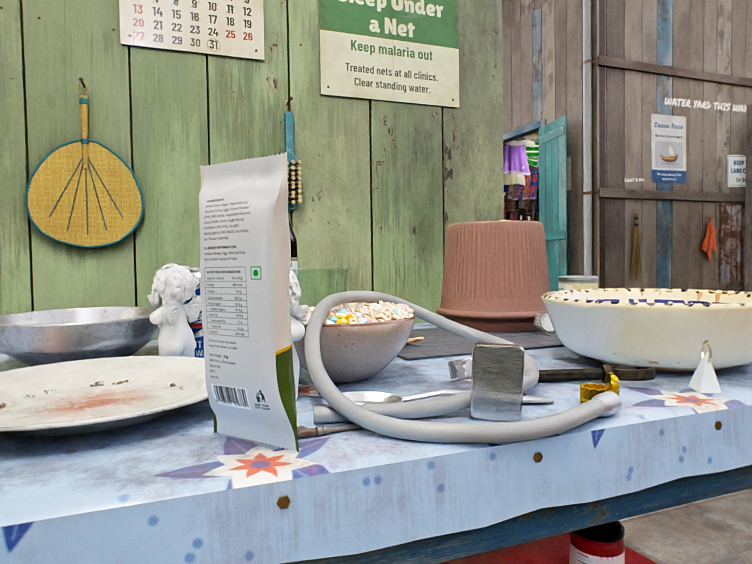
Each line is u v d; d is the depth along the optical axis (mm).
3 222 1116
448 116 1474
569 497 372
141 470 313
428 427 351
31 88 1127
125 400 463
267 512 300
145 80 1204
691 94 4812
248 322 334
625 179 4565
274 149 1310
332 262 1370
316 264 1355
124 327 595
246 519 296
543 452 366
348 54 1363
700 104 4851
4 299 1121
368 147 1395
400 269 1435
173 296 587
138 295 1211
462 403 409
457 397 411
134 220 1186
